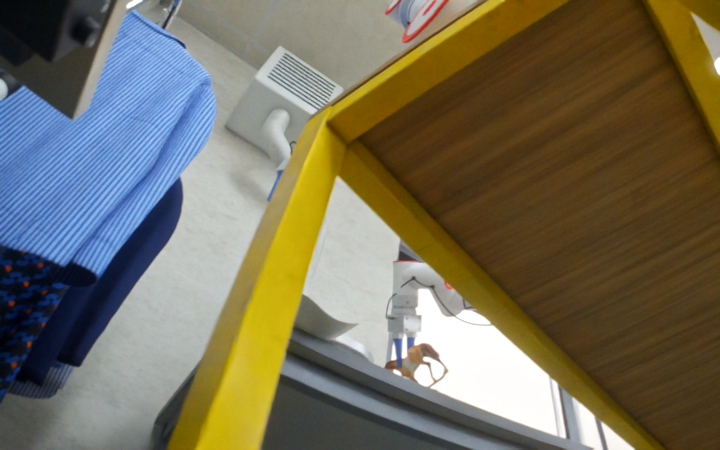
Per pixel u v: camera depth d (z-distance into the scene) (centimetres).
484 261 67.0
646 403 86.3
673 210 63.1
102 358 104.9
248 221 173.0
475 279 63.9
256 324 30.6
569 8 50.4
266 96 191.6
